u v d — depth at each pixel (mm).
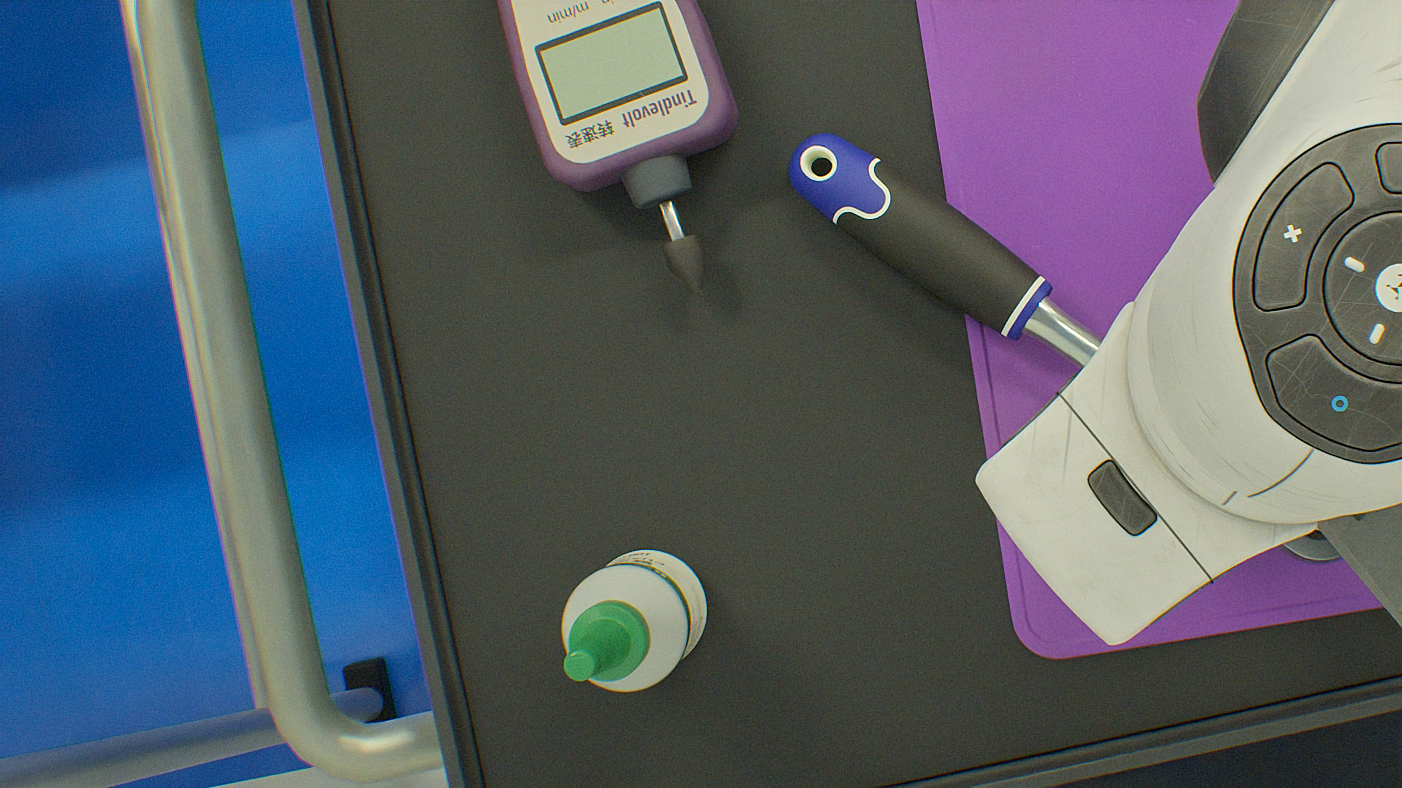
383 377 756
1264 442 440
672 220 745
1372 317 421
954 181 765
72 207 1696
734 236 766
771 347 764
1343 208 421
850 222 745
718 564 762
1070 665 761
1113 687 760
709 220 766
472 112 767
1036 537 564
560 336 764
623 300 765
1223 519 553
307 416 1690
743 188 767
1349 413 424
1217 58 489
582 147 732
